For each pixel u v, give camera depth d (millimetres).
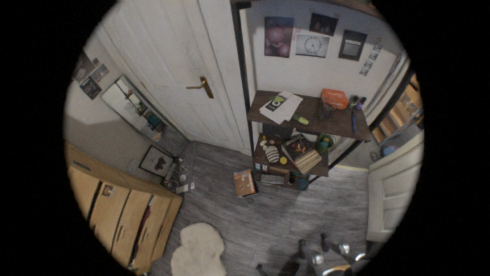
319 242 759
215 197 1177
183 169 1406
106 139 691
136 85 847
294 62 401
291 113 439
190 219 1059
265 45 378
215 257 786
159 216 800
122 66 656
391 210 485
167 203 901
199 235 923
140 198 665
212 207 1118
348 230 738
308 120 411
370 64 269
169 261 772
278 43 358
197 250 836
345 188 984
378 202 677
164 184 1322
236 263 769
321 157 698
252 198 1125
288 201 1050
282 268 686
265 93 527
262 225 961
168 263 756
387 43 180
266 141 833
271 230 920
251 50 413
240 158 1399
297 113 436
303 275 599
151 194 786
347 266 451
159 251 755
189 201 1176
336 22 227
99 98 582
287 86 505
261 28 331
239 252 833
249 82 553
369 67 279
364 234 649
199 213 1092
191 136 1535
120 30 381
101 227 318
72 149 354
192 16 320
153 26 377
